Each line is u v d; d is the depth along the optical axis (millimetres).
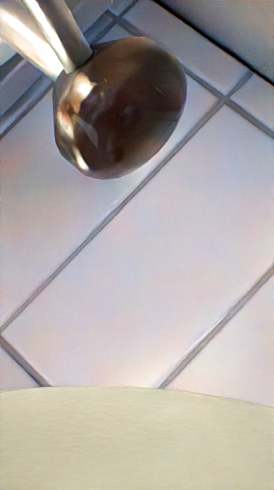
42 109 614
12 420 59
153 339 545
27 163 604
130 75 328
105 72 328
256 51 566
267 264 543
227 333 536
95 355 550
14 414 60
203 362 533
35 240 584
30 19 364
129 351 546
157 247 563
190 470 53
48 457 54
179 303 548
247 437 58
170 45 607
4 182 603
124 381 541
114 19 626
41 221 588
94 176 346
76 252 577
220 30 583
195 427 58
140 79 330
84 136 331
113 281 563
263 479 53
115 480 51
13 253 585
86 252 573
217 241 555
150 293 555
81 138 332
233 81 587
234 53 595
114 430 57
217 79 590
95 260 570
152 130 344
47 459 53
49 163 600
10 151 610
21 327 567
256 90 581
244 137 573
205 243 556
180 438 57
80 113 329
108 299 560
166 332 544
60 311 565
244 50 579
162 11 617
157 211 571
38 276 576
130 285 559
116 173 348
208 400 63
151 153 350
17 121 619
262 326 532
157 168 583
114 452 54
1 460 54
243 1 524
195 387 530
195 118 585
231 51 597
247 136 573
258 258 546
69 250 577
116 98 328
